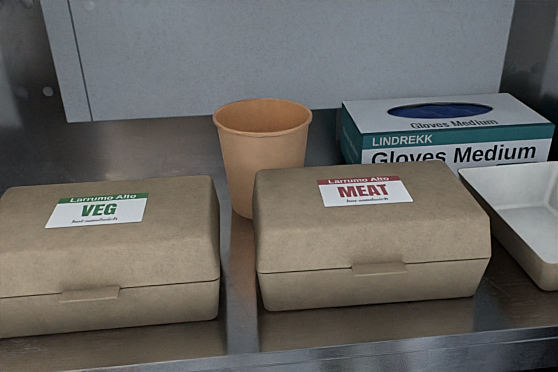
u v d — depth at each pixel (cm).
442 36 65.8
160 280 38.6
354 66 66.3
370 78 67.3
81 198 43.2
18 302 38.1
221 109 54.3
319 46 64.7
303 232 38.9
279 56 64.7
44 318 39.3
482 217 40.0
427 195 43.0
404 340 39.6
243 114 56.8
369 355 40.0
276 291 40.9
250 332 40.4
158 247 37.7
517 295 43.8
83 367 37.6
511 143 59.0
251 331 40.5
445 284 42.3
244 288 45.0
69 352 38.9
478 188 55.2
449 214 40.4
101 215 40.8
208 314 41.1
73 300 37.1
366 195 43.0
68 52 61.7
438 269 41.3
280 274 39.9
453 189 43.8
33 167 60.9
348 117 63.0
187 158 67.6
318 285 41.0
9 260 36.8
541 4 63.9
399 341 39.6
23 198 43.4
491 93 70.2
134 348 39.2
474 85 69.3
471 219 39.9
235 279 46.1
